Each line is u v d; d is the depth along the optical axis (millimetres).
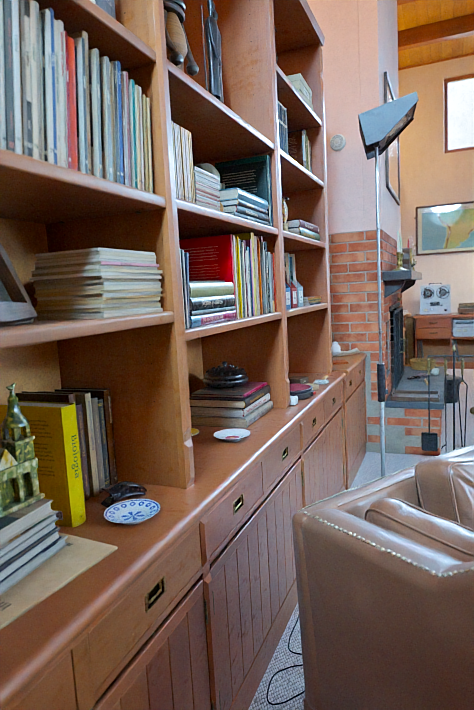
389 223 4191
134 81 1245
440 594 915
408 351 7654
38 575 946
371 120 1383
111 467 1394
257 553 1663
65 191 999
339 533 1132
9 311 896
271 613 1794
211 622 1316
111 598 899
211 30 1780
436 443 3606
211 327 1488
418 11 6002
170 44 1505
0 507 960
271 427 1894
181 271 1368
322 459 2543
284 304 2128
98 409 1351
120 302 1114
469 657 876
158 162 1243
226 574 1429
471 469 1340
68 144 959
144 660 1041
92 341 1396
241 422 1907
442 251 7671
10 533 934
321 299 2966
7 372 1280
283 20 2532
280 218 2085
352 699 1129
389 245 4111
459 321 7264
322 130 2834
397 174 4713
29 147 880
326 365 3007
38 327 861
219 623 1384
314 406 2288
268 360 2183
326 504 1275
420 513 1177
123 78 1124
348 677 1130
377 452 3911
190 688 1226
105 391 1370
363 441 3792
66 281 1090
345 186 3740
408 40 6404
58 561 993
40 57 908
